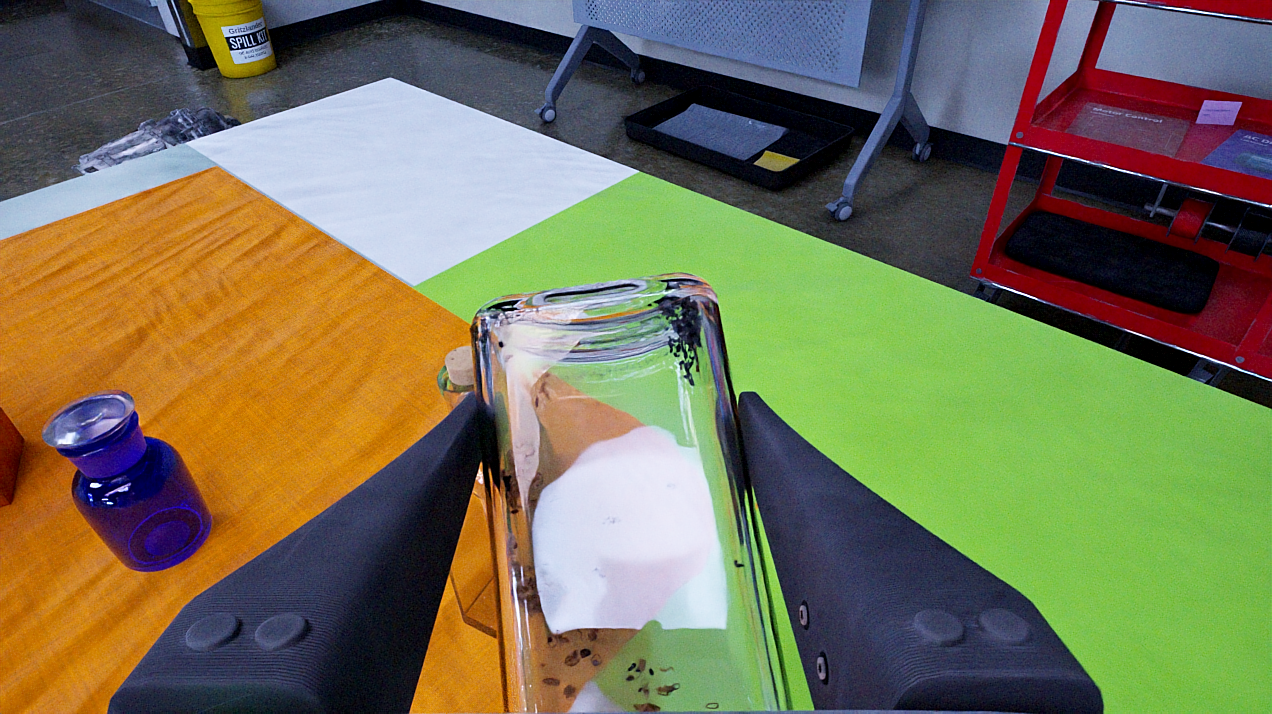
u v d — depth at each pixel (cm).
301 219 82.2
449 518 11.4
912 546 8.7
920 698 6.8
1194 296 175.0
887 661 7.1
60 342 66.1
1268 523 47.5
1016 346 61.8
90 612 45.0
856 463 52.5
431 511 10.4
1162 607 43.2
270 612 7.4
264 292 71.3
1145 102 184.9
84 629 44.2
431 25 428.1
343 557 8.4
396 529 9.2
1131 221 201.4
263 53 367.7
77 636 43.8
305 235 79.5
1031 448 53.1
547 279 71.7
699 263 73.1
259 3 360.0
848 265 72.0
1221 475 50.6
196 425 57.4
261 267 74.8
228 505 51.2
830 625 8.6
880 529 9.1
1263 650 41.1
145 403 59.5
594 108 323.5
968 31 249.7
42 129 324.3
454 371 32.7
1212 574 44.8
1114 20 222.1
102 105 344.7
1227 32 206.7
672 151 282.9
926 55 262.3
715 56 319.5
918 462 52.4
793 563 10.4
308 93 348.6
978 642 7.1
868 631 7.6
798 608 10.1
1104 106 181.5
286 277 73.2
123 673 42.0
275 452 54.9
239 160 95.0
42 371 63.1
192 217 83.4
